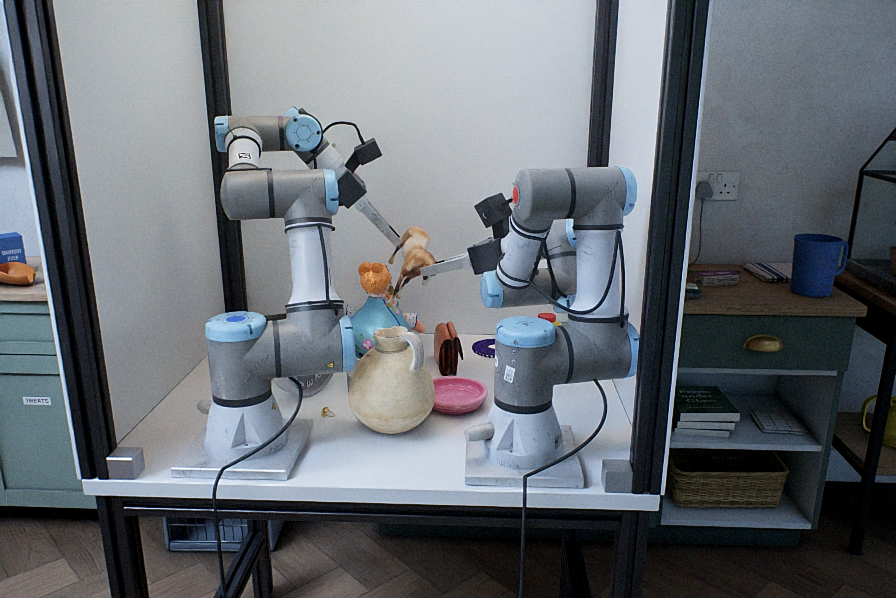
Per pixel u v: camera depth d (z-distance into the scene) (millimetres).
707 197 2207
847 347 1901
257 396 1104
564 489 1060
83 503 2172
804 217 2244
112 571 1136
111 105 1147
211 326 1071
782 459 2289
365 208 1425
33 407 2095
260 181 1112
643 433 1019
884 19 2072
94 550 2104
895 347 1916
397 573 2013
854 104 2142
